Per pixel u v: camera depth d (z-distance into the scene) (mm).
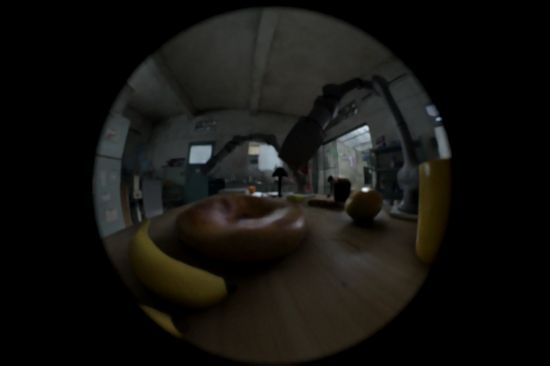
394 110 104
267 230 77
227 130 2551
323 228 156
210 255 62
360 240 97
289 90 1840
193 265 56
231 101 2177
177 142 2161
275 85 1696
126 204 429
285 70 1226
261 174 2815
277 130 2890
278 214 150
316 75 1227
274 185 2315
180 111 1920
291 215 117
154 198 1064
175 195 2222
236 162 2585
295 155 216
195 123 2277
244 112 2632
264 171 2832
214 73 1083
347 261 67
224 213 151
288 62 1008
